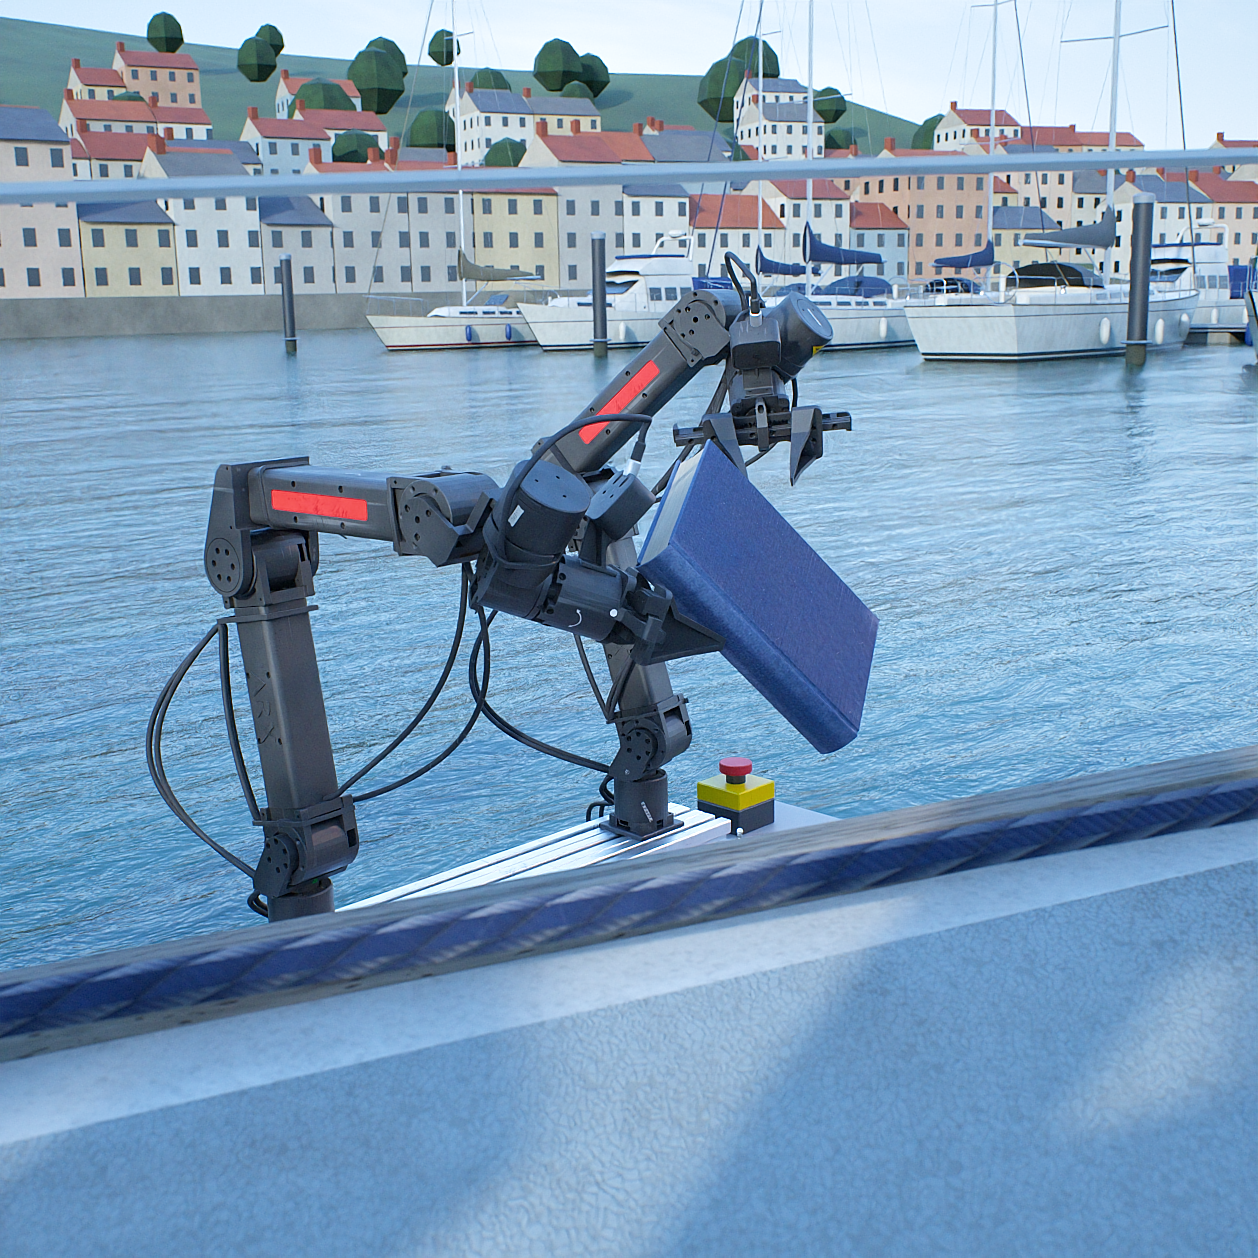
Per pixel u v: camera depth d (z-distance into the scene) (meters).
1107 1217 0.442
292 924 0.615
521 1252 0.439
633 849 1.664
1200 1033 0.541
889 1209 0.451
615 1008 0.580
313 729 1.355
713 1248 0.437
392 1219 0.458
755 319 1.416
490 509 1.145
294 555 1.340
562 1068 0.539
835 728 1.240
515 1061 0.545
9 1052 0.564
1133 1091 0.507
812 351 1.496
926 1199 0.455
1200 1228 0.435
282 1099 0.527
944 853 0.545
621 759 1.673
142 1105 0.530
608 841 1.693
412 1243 0.446
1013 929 0.631
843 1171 0.470
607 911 0.509
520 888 0.640
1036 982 0.585
